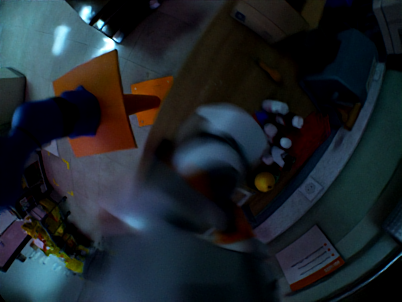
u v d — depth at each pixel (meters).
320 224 0.320
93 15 0.368
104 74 0.266
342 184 0.307
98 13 0.375
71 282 2.088
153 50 0.886
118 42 0.782
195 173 0.058
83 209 1.652
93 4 0.325
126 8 0.551
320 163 0.409
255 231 0.559
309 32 0.225
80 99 0.236
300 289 0.217
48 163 1.175
